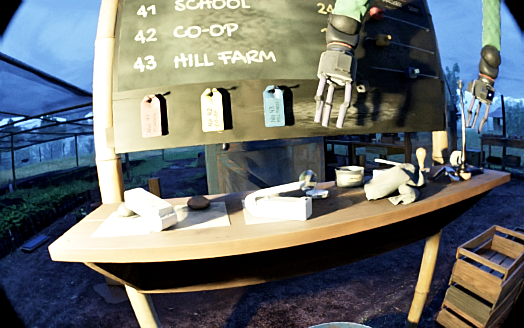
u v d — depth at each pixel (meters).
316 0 0.604
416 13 0.680
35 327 0.859
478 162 4.511
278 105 0.596
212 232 0.376
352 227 0.383
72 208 3.603
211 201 0.557
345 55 0.473
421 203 0.414
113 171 0.571
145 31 0.525
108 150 0.560
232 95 0.590
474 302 0.751
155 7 0.521
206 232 0.377
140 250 0.319
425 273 0.857
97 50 0.522
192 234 0.370
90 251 0.302
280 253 0.674
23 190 5.464
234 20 0.568
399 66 0.679
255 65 0.592
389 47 0.666
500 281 0.628
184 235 0.366
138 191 0.426
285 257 0.678
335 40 0.510
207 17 0.553
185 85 0.564
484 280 0.723
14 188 5.307
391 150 3.273
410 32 0.680
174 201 0.569
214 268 0.640
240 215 0.452
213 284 0.644
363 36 0.644
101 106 0.541
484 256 0.969
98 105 0.540
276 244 0.359
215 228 0.393
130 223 0.416
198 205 0.486
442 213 0.779
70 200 3.714
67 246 0.297
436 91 0.724
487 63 0.511
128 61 0.526
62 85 2.786
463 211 0.675
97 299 1.377
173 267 0.616
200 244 0.336
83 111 5.138
